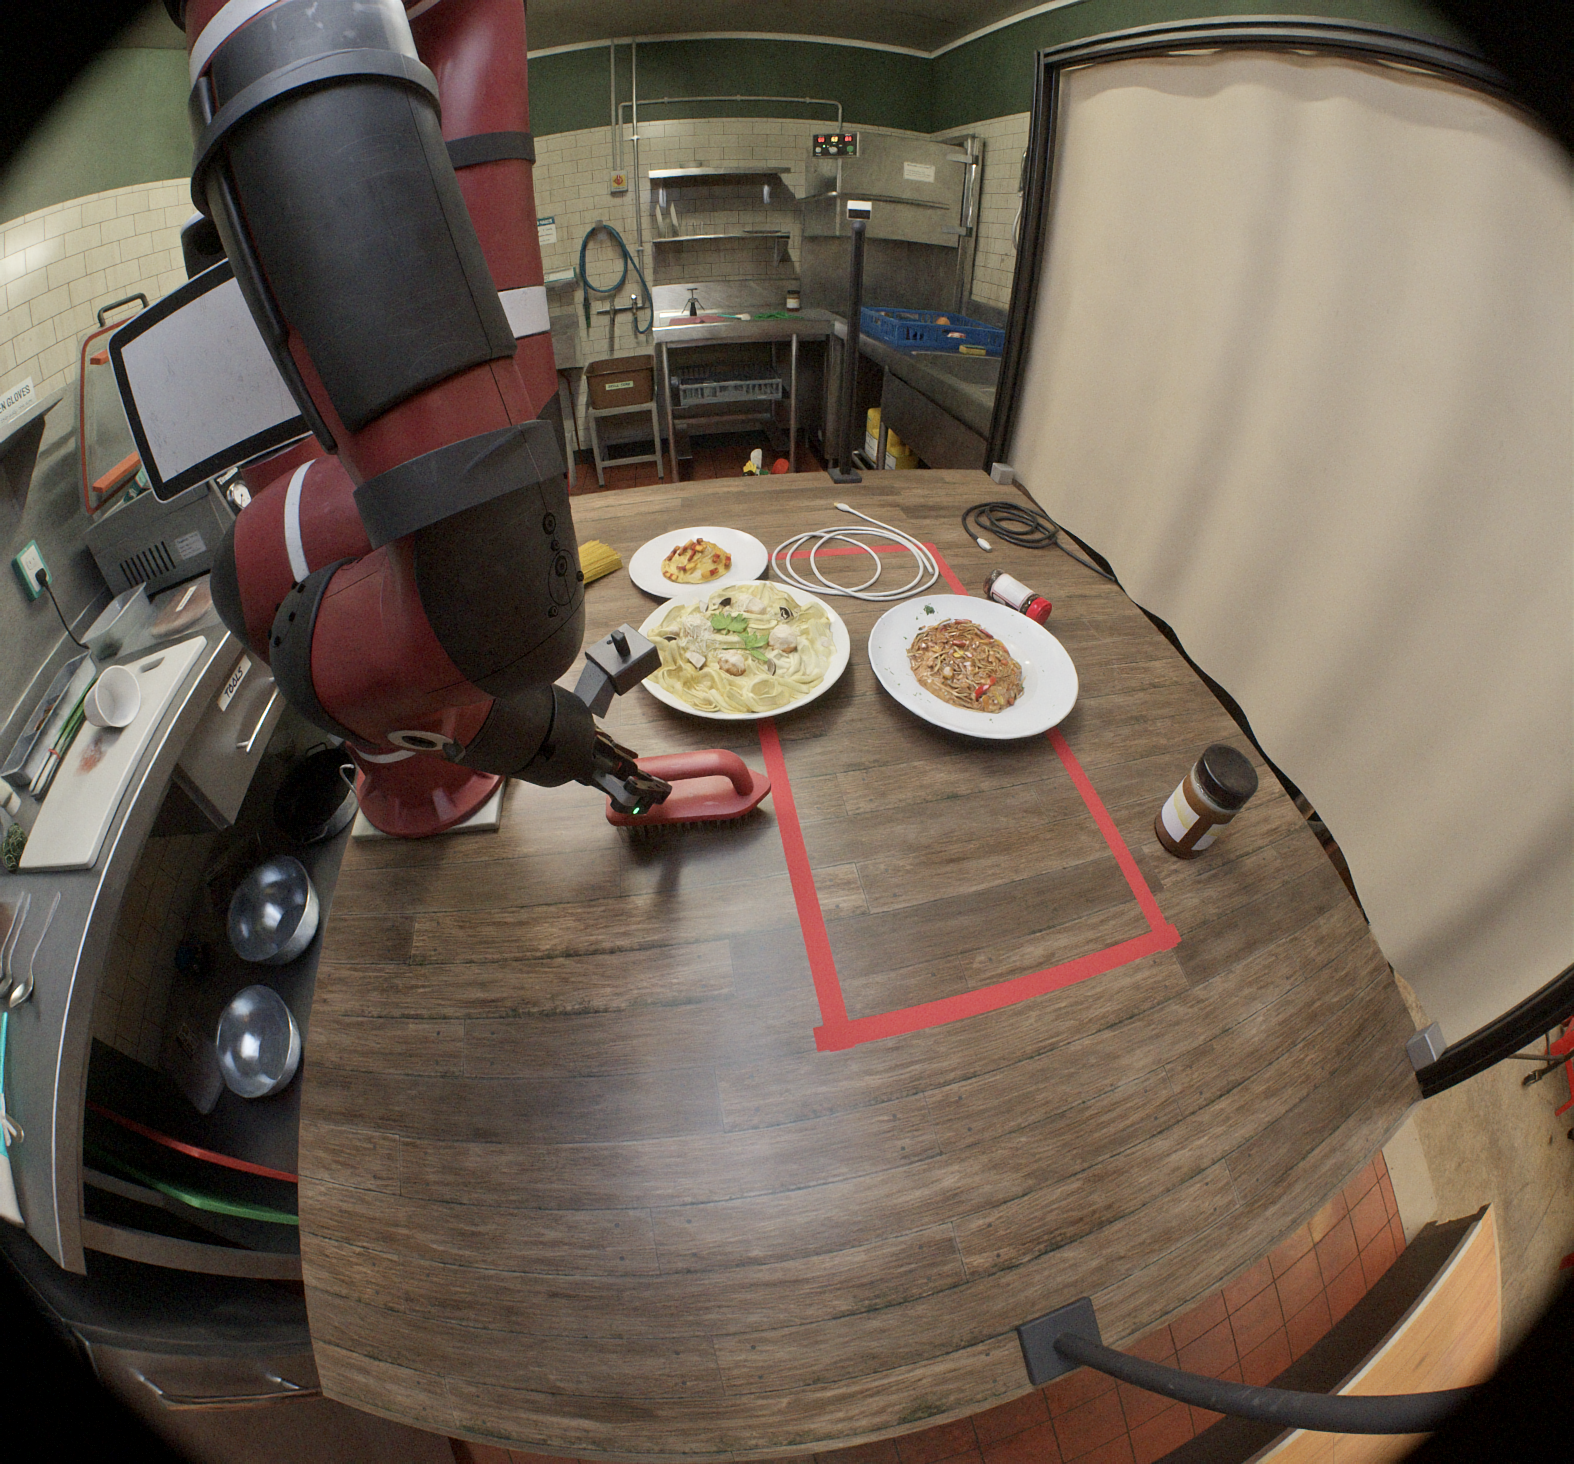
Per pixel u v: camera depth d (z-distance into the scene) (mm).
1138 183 558
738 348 2913
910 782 609
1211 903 492
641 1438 177
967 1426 477
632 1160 347
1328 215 297
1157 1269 256
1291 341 448
